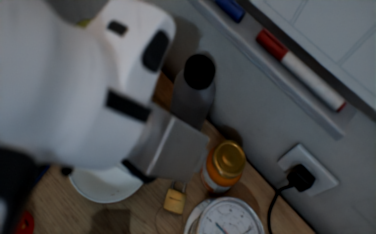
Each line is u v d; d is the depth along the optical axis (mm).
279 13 351
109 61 187
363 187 432
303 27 338
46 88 144
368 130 369
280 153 535
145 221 518
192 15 495
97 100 173
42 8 148
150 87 216
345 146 411
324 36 326
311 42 342
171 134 242
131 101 193
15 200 142
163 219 525
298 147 474
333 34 317
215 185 510
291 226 561
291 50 384
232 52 473
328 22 313
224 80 533
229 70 505
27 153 150
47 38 143
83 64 167
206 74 410
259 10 371
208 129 617
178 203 526
